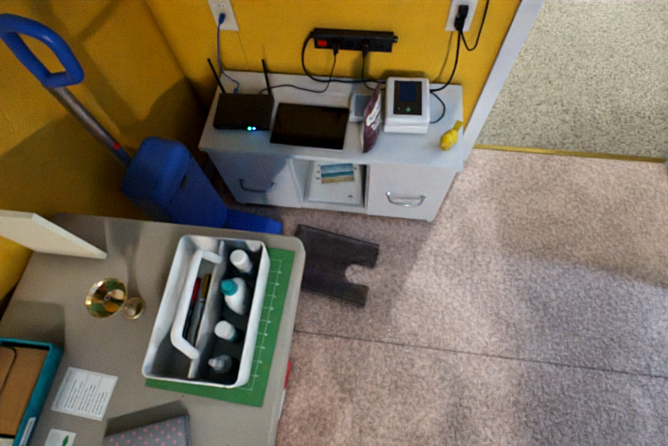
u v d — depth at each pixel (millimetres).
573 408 1320
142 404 704
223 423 685
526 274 1518
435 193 1358
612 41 2001
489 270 1531
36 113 840
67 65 691
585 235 1573
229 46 1303
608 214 1607
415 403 1348
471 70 1267
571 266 1523
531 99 1870
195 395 706
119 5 1066
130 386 717
